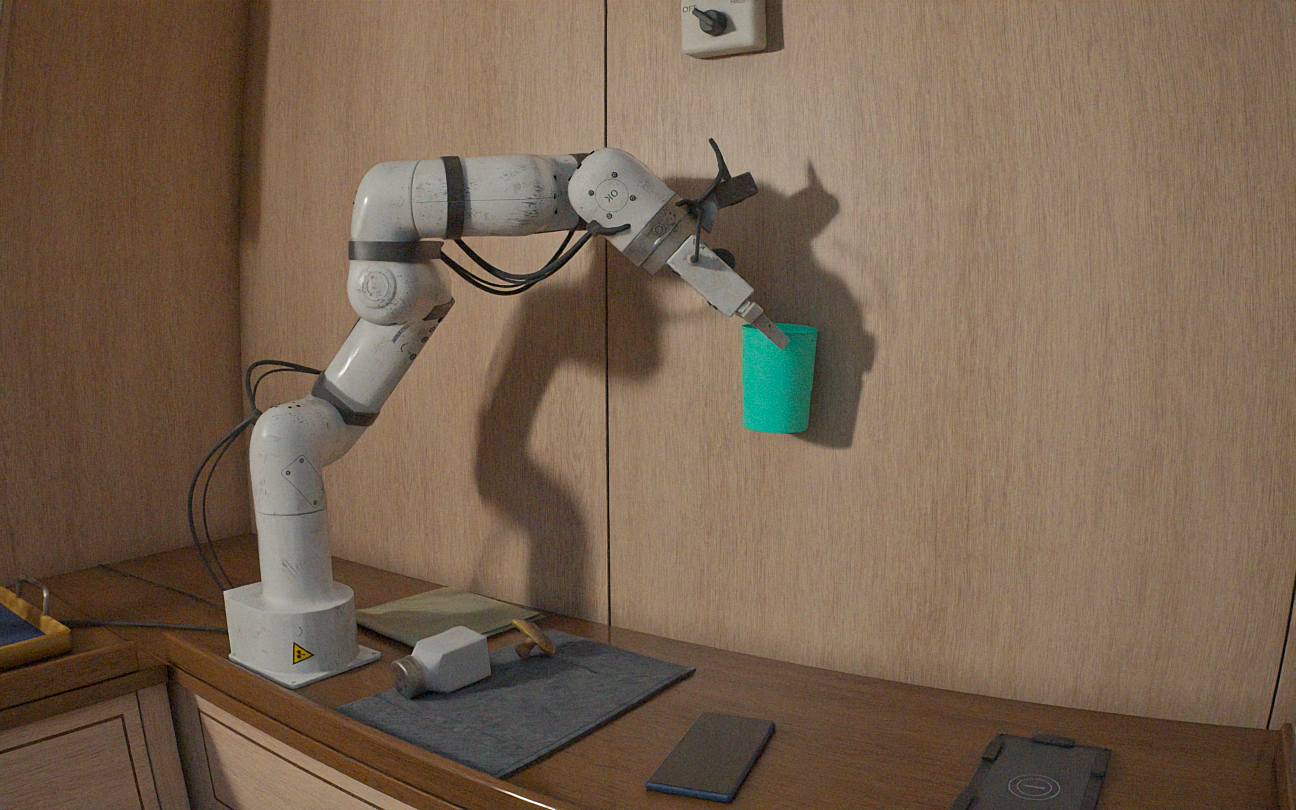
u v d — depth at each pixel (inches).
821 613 38.41
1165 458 30.12
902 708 33.93
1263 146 26.77
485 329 47.00
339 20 51.52
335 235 52.92
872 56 34.68
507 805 25.83
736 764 29.45
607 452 43.73
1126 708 31.41
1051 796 25.70
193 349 56.41
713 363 40.11
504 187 34.00
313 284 54.45
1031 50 31.16
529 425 46.02
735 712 34.33
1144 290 30.01
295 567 36.76
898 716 33.24
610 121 41.71
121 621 40.94
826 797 27.58
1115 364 30.90
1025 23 31.12
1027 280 32.44
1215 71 27.36
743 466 39.80
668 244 34.31
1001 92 32.06
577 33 42.21
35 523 47.17
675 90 39.70
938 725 32.20
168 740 37.21
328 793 31.75
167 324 54.59
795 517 38.68
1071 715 31.84
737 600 40.58
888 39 34.21
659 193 34.24
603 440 43.66
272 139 55.89
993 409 33.67
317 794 32.20
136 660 35.56
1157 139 29.01
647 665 38.78
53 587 45.88
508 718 33.45
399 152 49.37
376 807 30.15
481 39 45.47
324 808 32.08
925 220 34.37
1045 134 31.35
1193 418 29.41
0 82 40.08
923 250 34.56
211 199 56.52
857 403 36.71
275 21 55.15
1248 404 28.18
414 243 35.34
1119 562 31.36
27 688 30.96
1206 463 29.24
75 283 48.73
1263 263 27.35
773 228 37.92
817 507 38.09
